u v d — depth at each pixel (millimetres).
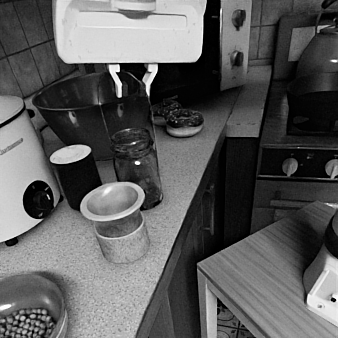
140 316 398
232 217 1078
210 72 932
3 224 507
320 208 735
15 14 841
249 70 1184
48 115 628
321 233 671
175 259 504
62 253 509
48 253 513
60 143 861
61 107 770
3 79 834
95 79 790
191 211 570
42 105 710
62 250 515
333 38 894
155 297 426
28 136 501
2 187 476
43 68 967
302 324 515
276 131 843
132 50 391
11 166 476
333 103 714
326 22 1007
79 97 796
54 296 389
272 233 689
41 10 928
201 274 651
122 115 629
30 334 372
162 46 400
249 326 561
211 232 866
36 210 540
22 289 402
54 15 346
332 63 911
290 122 845
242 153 897
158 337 611
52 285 373
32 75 928
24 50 890
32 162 513
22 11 863
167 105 877
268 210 936
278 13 1091
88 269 474
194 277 906
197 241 870
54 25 355
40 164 535
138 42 387
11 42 841
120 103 607
